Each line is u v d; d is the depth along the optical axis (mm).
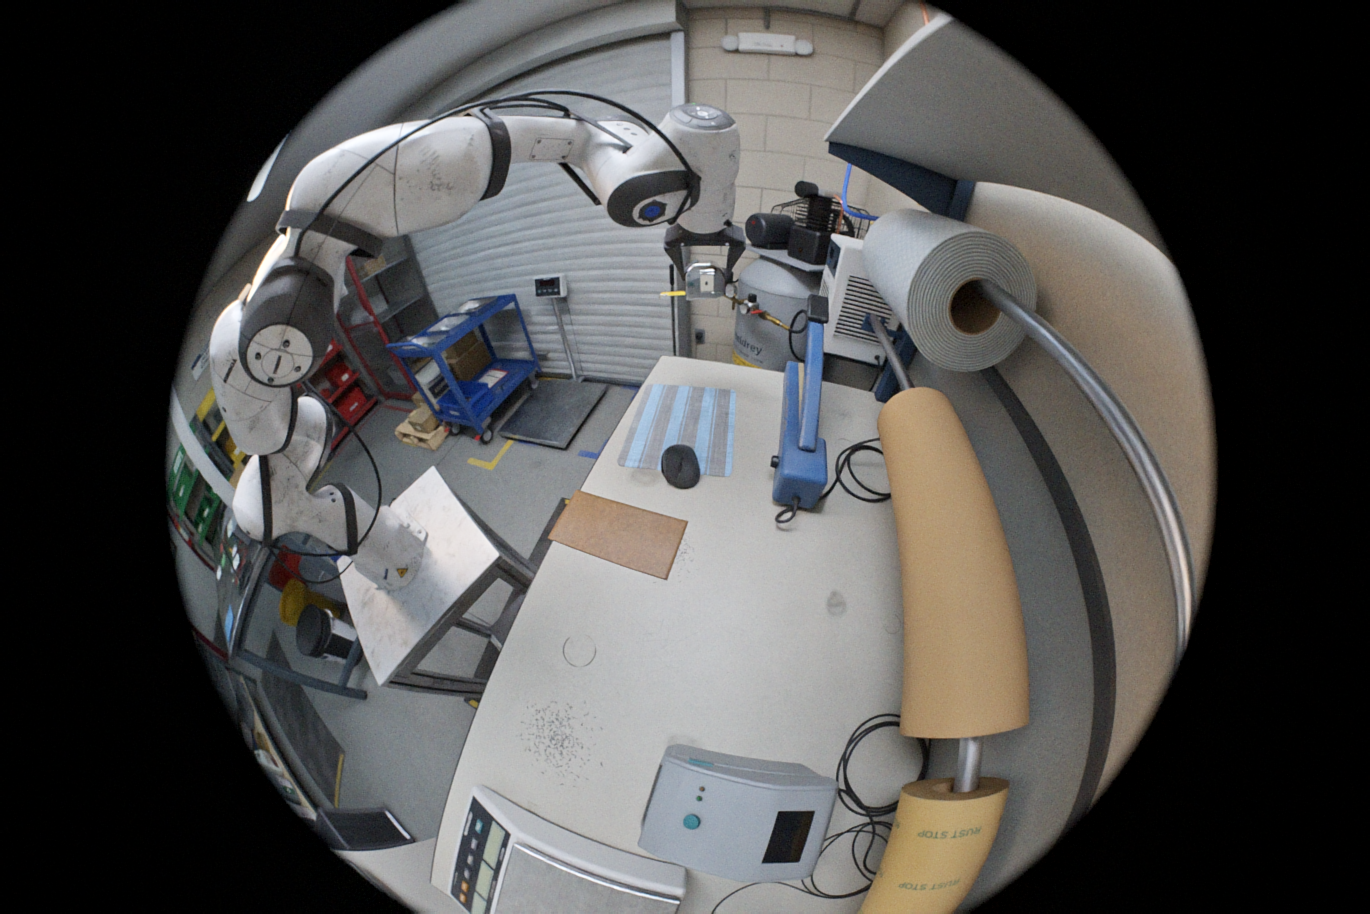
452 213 160
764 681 394
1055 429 235
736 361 1520
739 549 539
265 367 83
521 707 353
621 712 364
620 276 1678
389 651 353
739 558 528
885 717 335
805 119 811
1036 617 211
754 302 1126
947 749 250
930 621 222
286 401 163
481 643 1134
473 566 484
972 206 344
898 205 709
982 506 247
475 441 1989
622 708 368
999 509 335
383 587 424
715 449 690
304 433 219
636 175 228
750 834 171
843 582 490
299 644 609
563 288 1671
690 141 202
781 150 974
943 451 307
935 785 144
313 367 132
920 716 175
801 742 329
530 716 346
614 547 540
